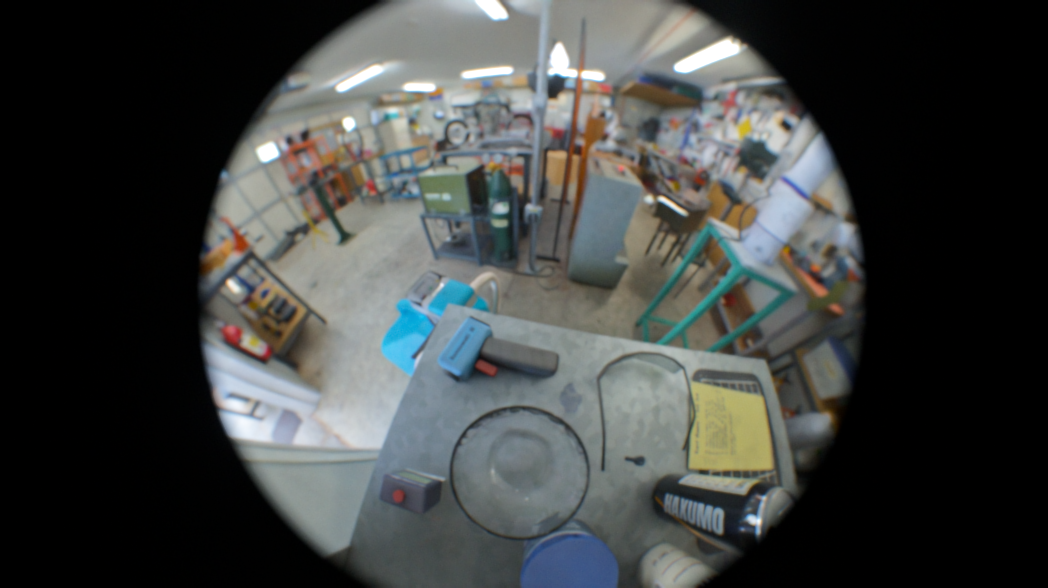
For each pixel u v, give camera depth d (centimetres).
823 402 37.2
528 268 170.2
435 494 13.6
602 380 26.2
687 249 206.9
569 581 6.9
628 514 14.2
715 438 18.5
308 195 228.4
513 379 26.0
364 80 165.5
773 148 85.2
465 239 179.0
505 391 24.9
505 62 226.5
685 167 191.6
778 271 45.0
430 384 24.5
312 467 24.2
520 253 180.9
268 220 167.3
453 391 24.3
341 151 258.8
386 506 13.0
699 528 7.3
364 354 110.1
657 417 22.2
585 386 25.6
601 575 7.0
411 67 178.7
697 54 75.4
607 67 206.0
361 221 237.8
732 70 78.2
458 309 33.1
